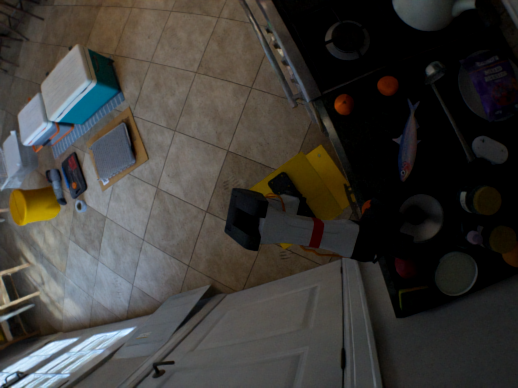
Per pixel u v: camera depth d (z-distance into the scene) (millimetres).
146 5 1883
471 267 673
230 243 1907
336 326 915
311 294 1334
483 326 546
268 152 1755
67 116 1919
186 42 1823
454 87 652
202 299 2033
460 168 678
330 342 829
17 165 2208
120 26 1977
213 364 979
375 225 501
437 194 707
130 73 1991
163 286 2126
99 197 2222
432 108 680
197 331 1407
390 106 716
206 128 1856
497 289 643
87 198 2271
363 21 706
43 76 2329
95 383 1099
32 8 2329
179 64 1859
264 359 900
